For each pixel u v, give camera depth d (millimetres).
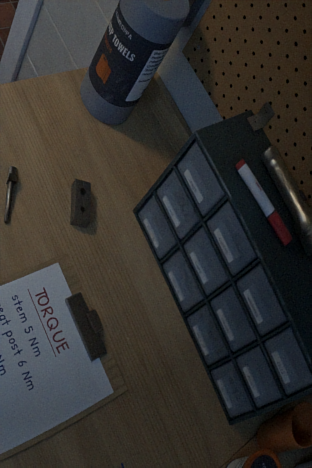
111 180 896
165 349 721
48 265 764
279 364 563
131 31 826
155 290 782
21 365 657
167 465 603
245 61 775
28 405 623
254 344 611
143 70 865
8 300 713
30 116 936
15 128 911
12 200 822
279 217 621
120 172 912
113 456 602
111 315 739
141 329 735
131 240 830
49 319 709
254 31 748
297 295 570
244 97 786
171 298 779
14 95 956
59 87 998
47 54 1447
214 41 836
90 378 666
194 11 882
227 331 661
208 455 619
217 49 832
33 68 1538
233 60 800
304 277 590
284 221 642
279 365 563
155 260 817
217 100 846
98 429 624
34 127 923
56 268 763
